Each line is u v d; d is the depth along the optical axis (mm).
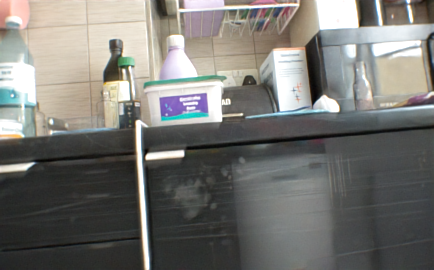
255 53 1279
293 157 614
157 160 597
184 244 585
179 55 804
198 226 590
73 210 578
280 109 966
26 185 578
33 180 579
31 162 575
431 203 623
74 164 587
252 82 1197
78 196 582
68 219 576
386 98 908
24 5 846
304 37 1092
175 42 808
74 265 569
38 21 894
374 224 611
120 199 586
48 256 568
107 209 582
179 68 790
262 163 609
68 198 580
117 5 913
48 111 870
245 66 1270
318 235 602
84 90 882
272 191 605
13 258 563
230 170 604
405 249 610
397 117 615
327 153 619
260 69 1159
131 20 911
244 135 592
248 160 608
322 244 601
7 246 565
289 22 1225
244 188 602
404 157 628
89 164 589
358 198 614
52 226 573
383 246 608
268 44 1286
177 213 590
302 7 1087
